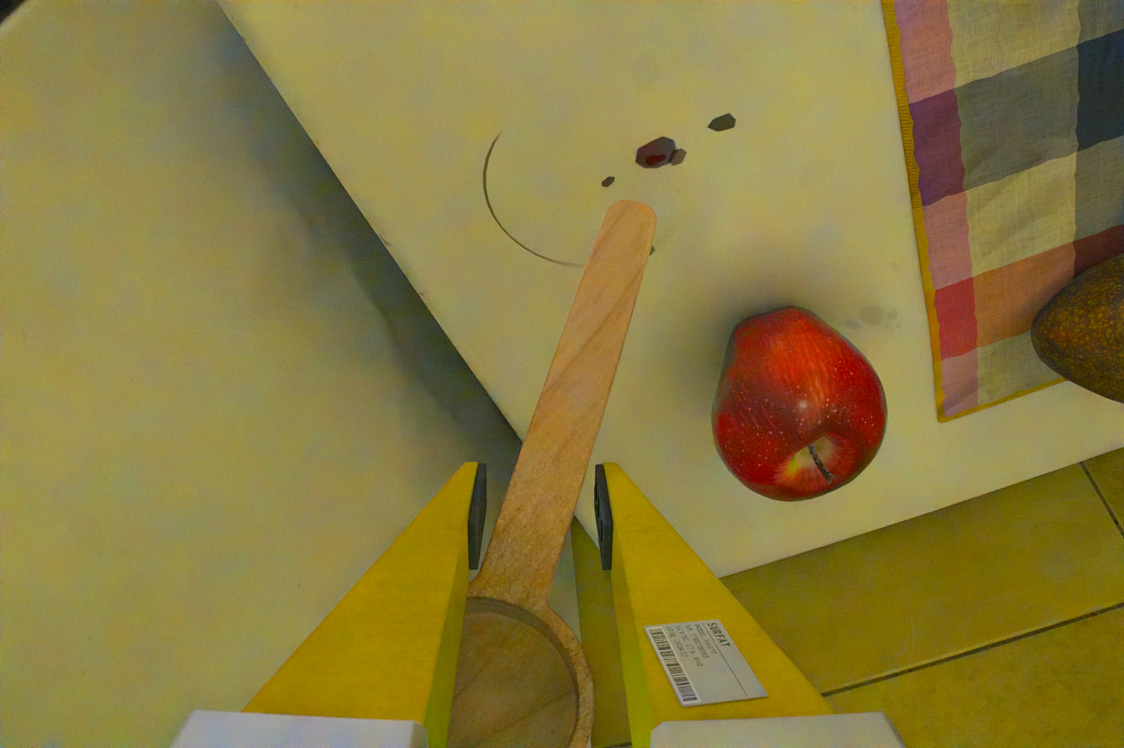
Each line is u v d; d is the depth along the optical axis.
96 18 0.286
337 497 0.350
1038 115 0.316
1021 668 0.489
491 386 0.409
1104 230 0.360
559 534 0.188
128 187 0.278
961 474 0.488
